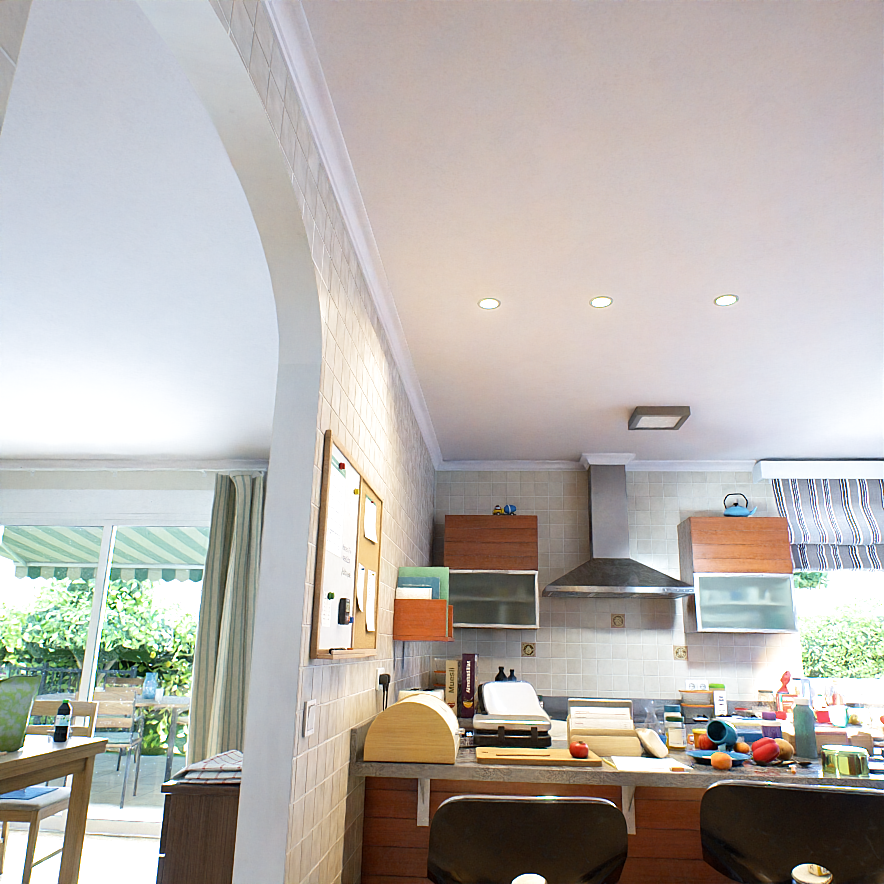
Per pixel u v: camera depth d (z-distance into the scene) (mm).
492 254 2422
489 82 1682
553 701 4640
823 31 1516
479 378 3542
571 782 2166
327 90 1705
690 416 4038
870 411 3884
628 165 1959
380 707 2823
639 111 1761
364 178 2041
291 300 1874
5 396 3964
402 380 3412
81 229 2324
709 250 2365
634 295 2678
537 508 5012
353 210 2154
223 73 1337
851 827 1672
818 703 4358
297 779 1667
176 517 5195
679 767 2181
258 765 1636
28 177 2064
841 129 1801
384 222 2252
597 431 4355
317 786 1850
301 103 1672
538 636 4777
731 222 2207
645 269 2493
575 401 3838
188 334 3109
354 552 2265
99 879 3783
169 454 5125
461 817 1765
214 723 4578
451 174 2015
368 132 1856
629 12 1485
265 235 1755
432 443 4613
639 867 2353
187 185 2088
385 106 1765
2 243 2415
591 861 1761
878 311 2752
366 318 2522
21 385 3784
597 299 2710
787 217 2174
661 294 2666
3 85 677
